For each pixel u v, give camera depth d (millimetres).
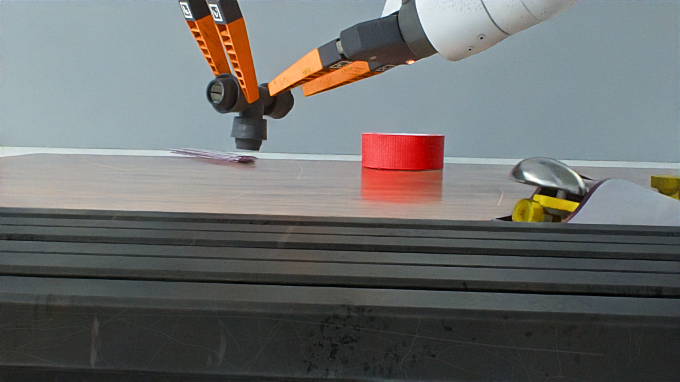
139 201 579
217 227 219
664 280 158
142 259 169
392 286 154
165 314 133
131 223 223
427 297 139
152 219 239
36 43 1388
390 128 1368
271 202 591
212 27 666
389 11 573
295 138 1380
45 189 653
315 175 870
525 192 718
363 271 161
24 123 1407
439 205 595
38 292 136
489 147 1361
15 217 241
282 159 1174
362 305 132
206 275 157
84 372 143
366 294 140
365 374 132
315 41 1357
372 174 904
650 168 1142
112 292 138
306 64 593
